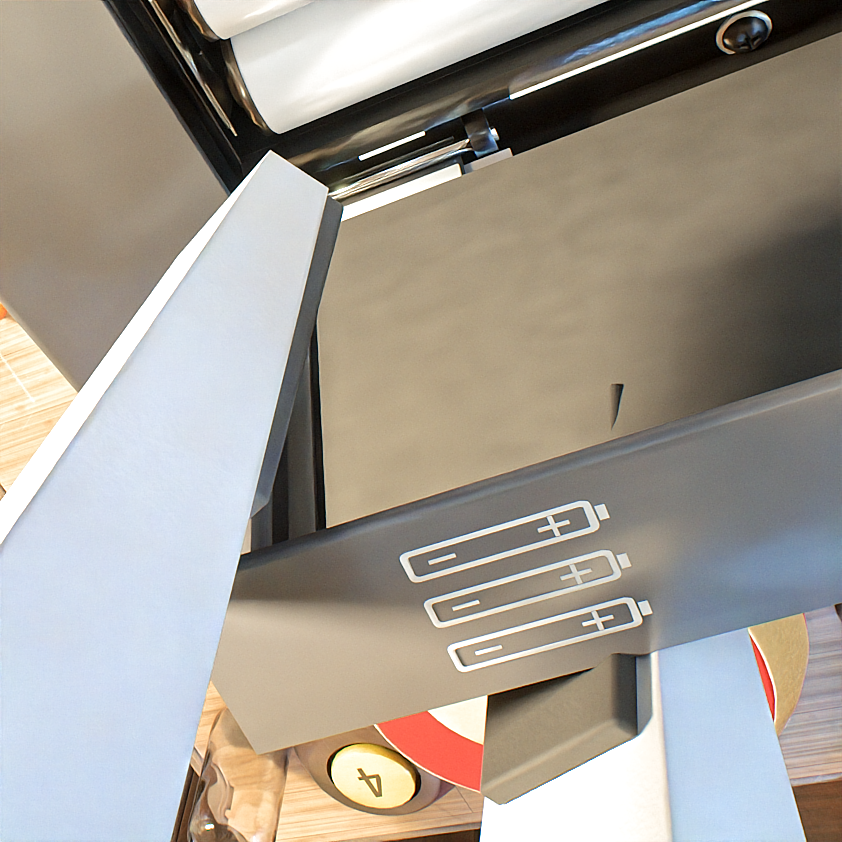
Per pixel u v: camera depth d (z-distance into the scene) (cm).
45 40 14.5
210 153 16.4
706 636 8.9
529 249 13.5
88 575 7.1
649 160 13.8
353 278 14.6
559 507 8.6
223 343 8.9
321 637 9.3
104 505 7.5
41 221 16.3
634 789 8.5
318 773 64.5
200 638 7.2
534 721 9.4
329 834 70.8
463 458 11.3
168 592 7.3
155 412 8.2
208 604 7.4
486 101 15.6
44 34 14.5
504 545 8.8
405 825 68.9
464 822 67.6
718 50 15.6
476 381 12.1
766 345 10.7
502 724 9.7
